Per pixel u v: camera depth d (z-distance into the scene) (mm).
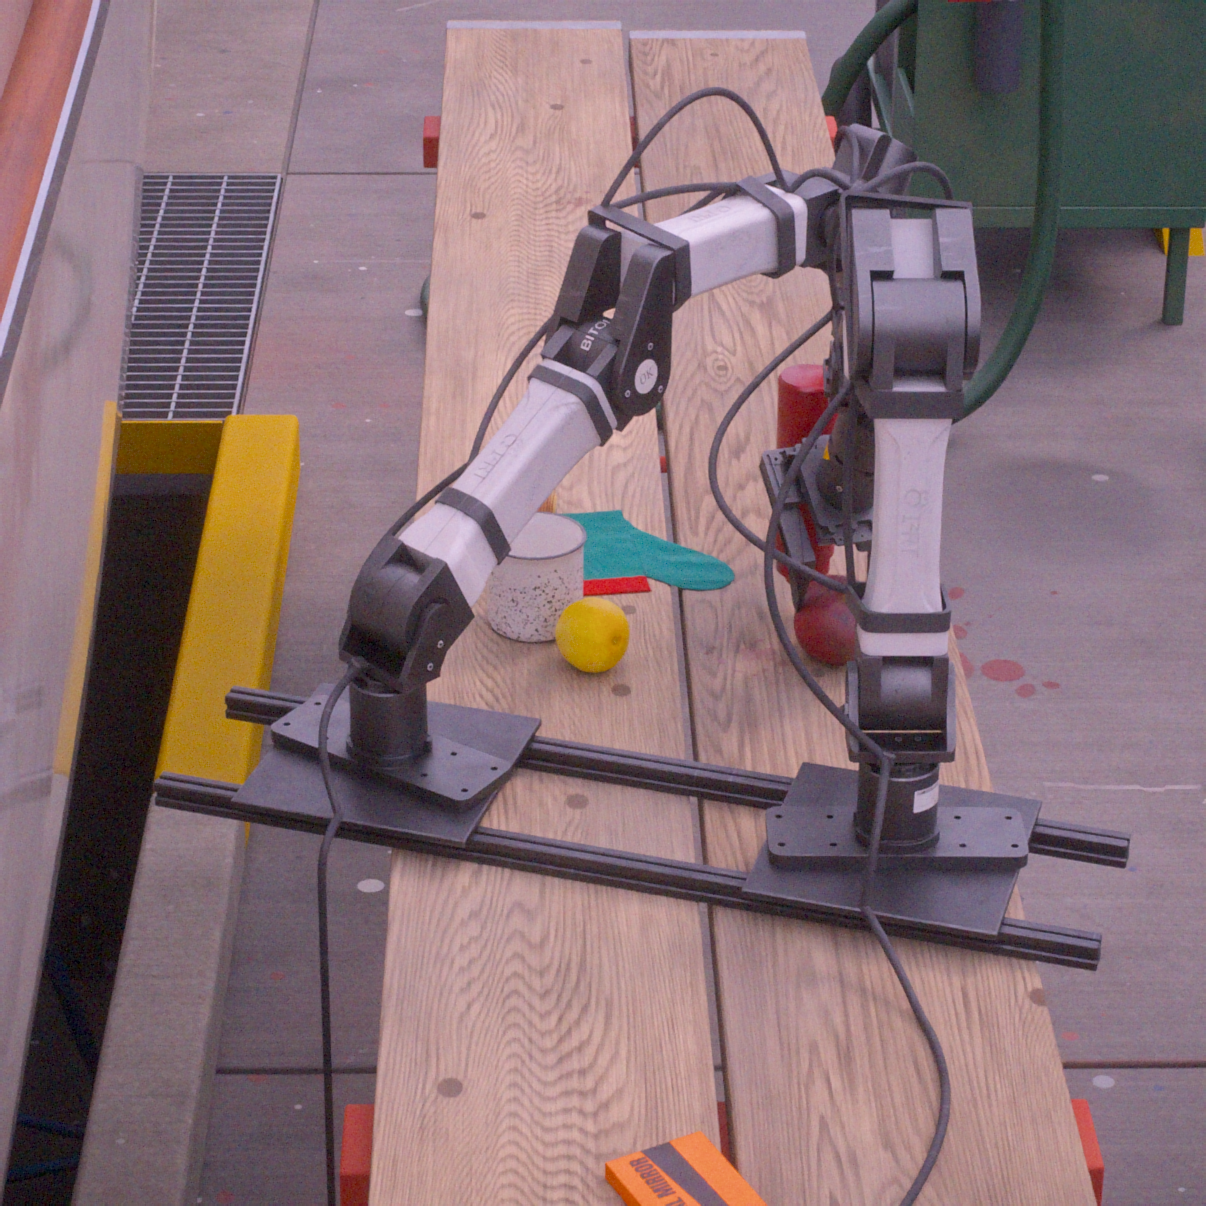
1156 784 3985
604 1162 2186
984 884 2445
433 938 2424
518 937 2426
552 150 3961
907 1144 2207
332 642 4289
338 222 5655
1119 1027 3527
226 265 5503
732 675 2789
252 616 4146
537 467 2599
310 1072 3451
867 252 2365
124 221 2285
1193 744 4073
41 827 1827
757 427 3245
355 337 5202
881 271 2356
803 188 2768
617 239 2652
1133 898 3756
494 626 2848
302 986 3580
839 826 2497
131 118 2329
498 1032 2318
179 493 4756
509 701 2745
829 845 2472
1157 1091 3424
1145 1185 3282
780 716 2727
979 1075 2278
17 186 1436
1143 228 5669
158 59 6440
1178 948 3665
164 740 3868
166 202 5741
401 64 6428
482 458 2602
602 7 6774
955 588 4444
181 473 4743
